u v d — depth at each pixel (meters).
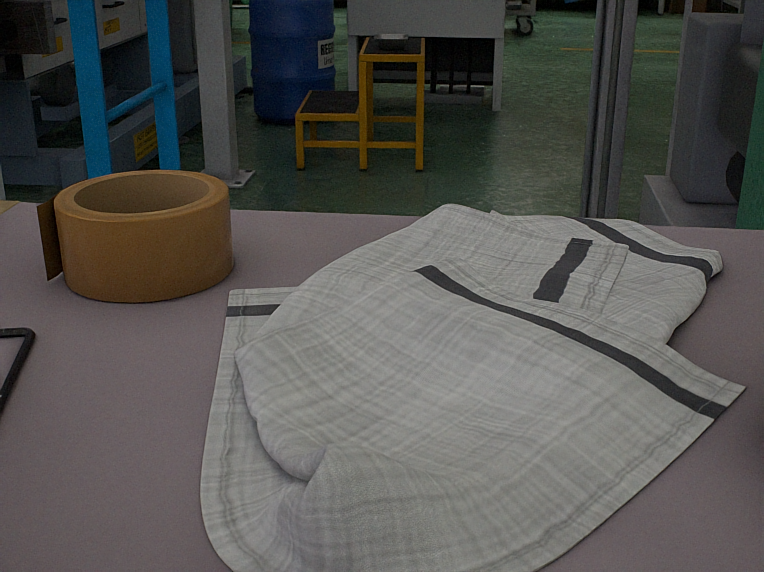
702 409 0.391
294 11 3.987
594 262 0.543
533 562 0.300
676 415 0.383
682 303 0.475
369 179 3.381
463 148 3.801
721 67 2.328
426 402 0.391
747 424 0.382
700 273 0.507
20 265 0.547
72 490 0.339
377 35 3.445
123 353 0.441
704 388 0.407
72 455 0.360
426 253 0.539
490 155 3.700
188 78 4.231
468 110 4.480
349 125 4.179
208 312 0.485
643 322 0.452
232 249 0.541
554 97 4.786
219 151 3.281
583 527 0.317
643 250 0.568
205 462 0.354
